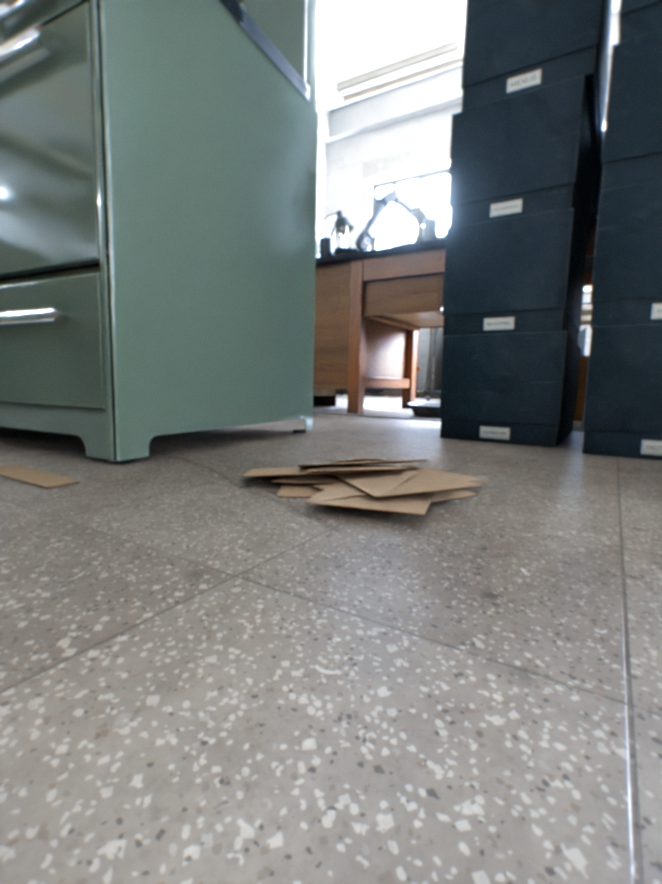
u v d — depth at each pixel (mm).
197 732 190
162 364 833
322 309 2311
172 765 173
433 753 182
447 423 1267
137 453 799
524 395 1151
